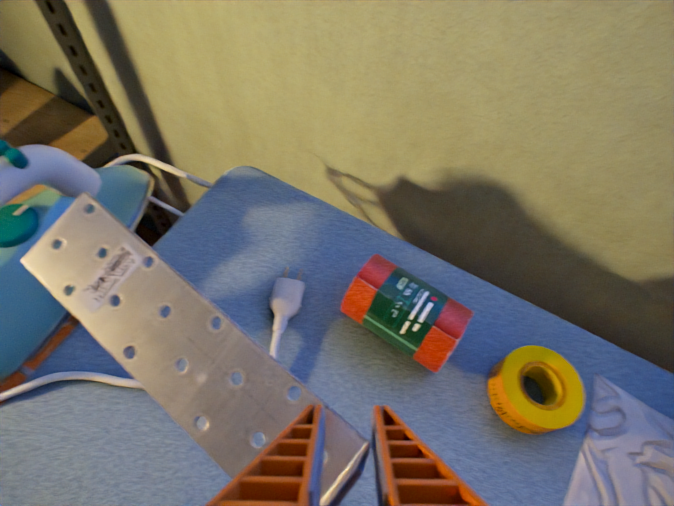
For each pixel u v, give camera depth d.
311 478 0.092
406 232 0.667
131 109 0.828
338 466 0.141
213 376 0.155
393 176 0.585
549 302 0.616
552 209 0.489
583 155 0.420
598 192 0.442
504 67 0.395
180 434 0.329
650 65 0.335
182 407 0.154
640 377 0.370
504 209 0.526
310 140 0.619
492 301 0.401
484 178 0.506
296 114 0.592
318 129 0.592
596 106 0.379
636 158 0.395
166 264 0.170
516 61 0.385
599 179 0.430
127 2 0.599
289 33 0.493
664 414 0.355
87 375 0.341
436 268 0.417
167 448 0.323
